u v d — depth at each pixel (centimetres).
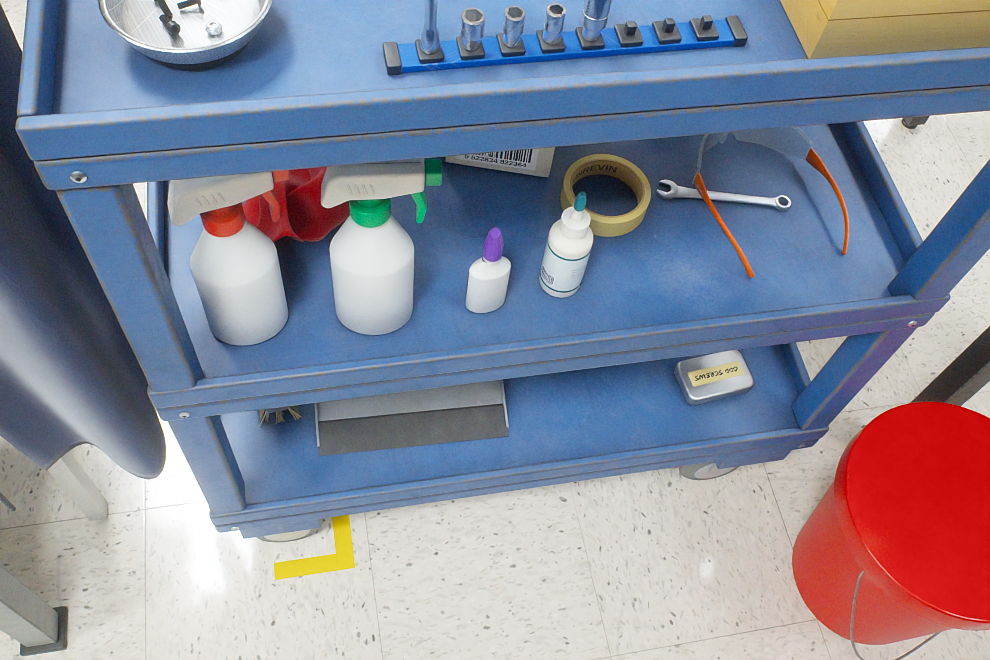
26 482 134.7
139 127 56.0
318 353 90.4
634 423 125.1
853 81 64.2
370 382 89.4
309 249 96.4
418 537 135.4
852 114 67.3
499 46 64.0
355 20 65.4
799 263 100.7
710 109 64.3
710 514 140.9
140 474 99.6
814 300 98.4
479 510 138.2
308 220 96.3
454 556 134.4
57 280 79.3
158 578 129.4
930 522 111.9
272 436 119.9
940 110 68.8
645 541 137.9
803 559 131.9
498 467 120.4
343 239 81.5
